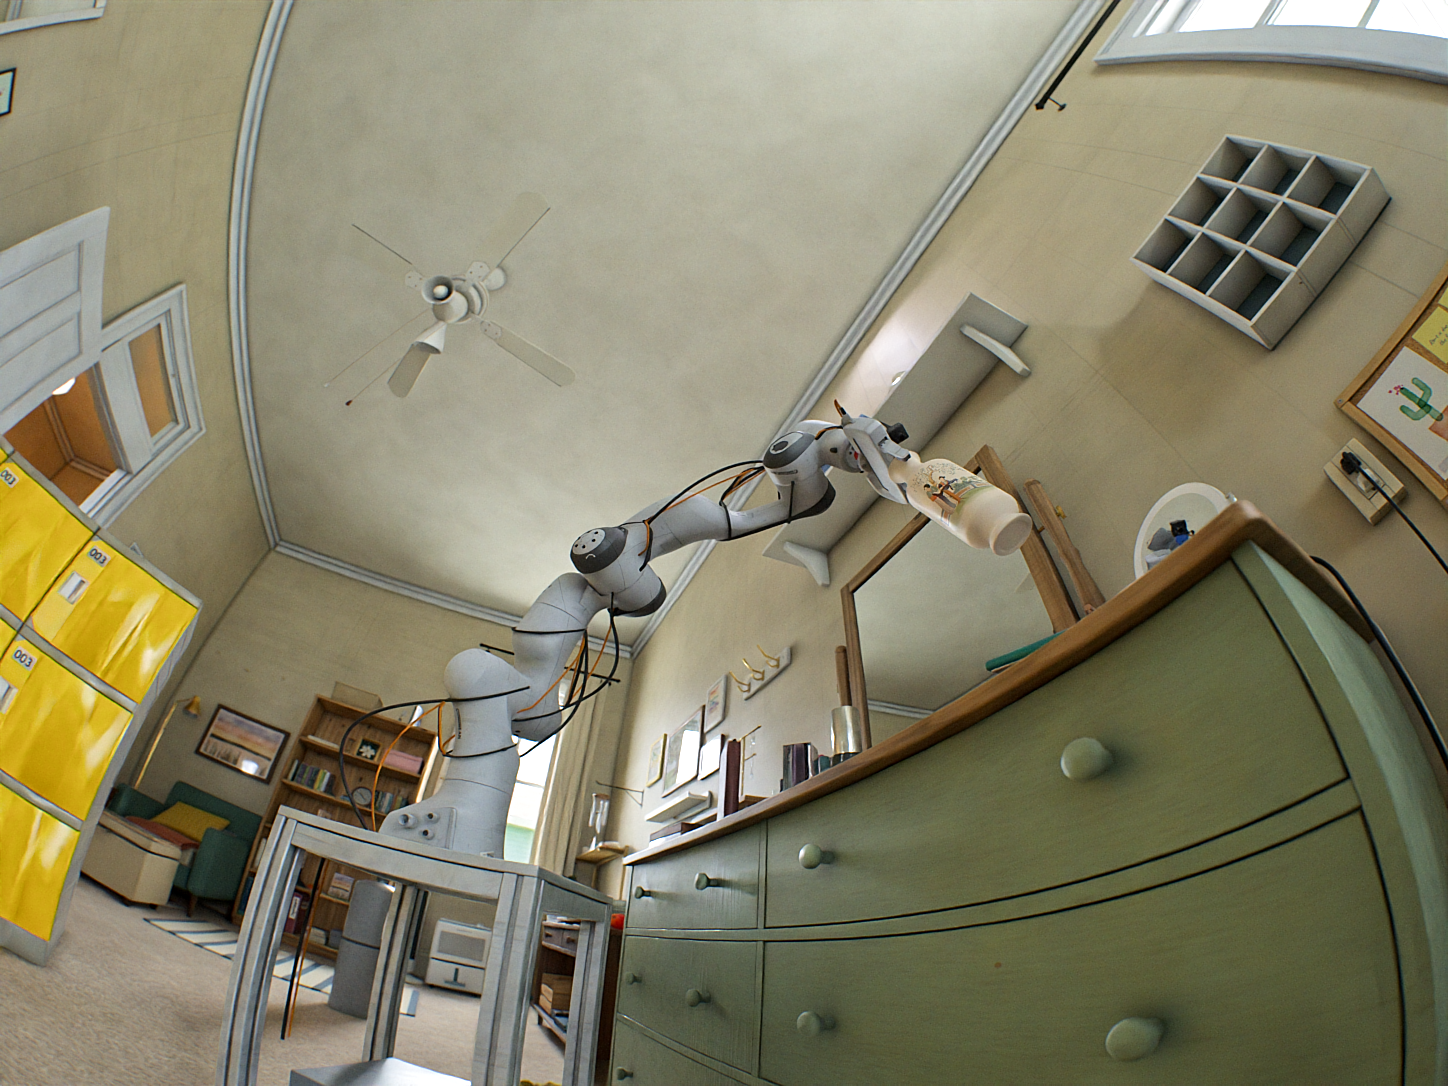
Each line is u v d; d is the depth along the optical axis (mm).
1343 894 123
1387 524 411
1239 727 235
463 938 2323
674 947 778
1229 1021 128
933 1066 268
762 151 1908
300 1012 885
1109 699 336
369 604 3968
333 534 3803
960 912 355
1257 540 272
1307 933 127
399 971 618
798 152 1903
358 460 3233
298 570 3844
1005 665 555
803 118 1783
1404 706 327
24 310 787
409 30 1342
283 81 1385
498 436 3090
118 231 1152
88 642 749
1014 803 371
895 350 2078
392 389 2352
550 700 926
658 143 1885
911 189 1991
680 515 1045
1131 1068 152
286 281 2247
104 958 476
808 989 452
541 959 2000
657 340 2628
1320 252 477
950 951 339
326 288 2313
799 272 2336
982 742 434
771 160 1937
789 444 1042
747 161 1945
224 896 1747
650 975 807
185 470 2398
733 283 2391
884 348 2187
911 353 1937
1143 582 327
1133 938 220
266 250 2086
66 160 661
